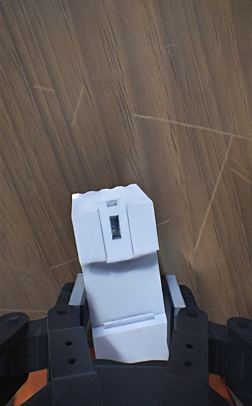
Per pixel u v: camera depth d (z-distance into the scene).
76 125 0.207
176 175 0.223
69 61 0.198
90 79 0.202
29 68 0.196
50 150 0.209
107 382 0.112
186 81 0.209
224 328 0.150
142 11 0.197
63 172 0.213
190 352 0.117
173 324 0.159
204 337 0.125
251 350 0.131
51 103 0.202
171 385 0.099
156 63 0.205
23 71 0.196
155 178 0.221
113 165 0.216
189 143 0.219
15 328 0.138
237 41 0.208
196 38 0.204
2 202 0.212
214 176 0.226
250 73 0.213
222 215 0.234
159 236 0.232
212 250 0.239
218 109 0.216
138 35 0.200
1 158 0.206
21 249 0.221
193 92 0.211
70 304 0.157
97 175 0.216
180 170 0.222
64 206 0.218
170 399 0.094
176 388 0.098
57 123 0.205
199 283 0.244
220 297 0.249
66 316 0.146
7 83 0.197
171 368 0.109
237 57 0.210
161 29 0.201
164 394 0.096
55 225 0.220
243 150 0.224
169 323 0.161
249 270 0.247
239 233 0.239
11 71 0.196
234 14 0.204
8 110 0.200
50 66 0.198
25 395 0.202
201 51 0.206
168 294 0.168
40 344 0.143
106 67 0.201
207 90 0.212
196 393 0.097
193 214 0.231
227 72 0.211
